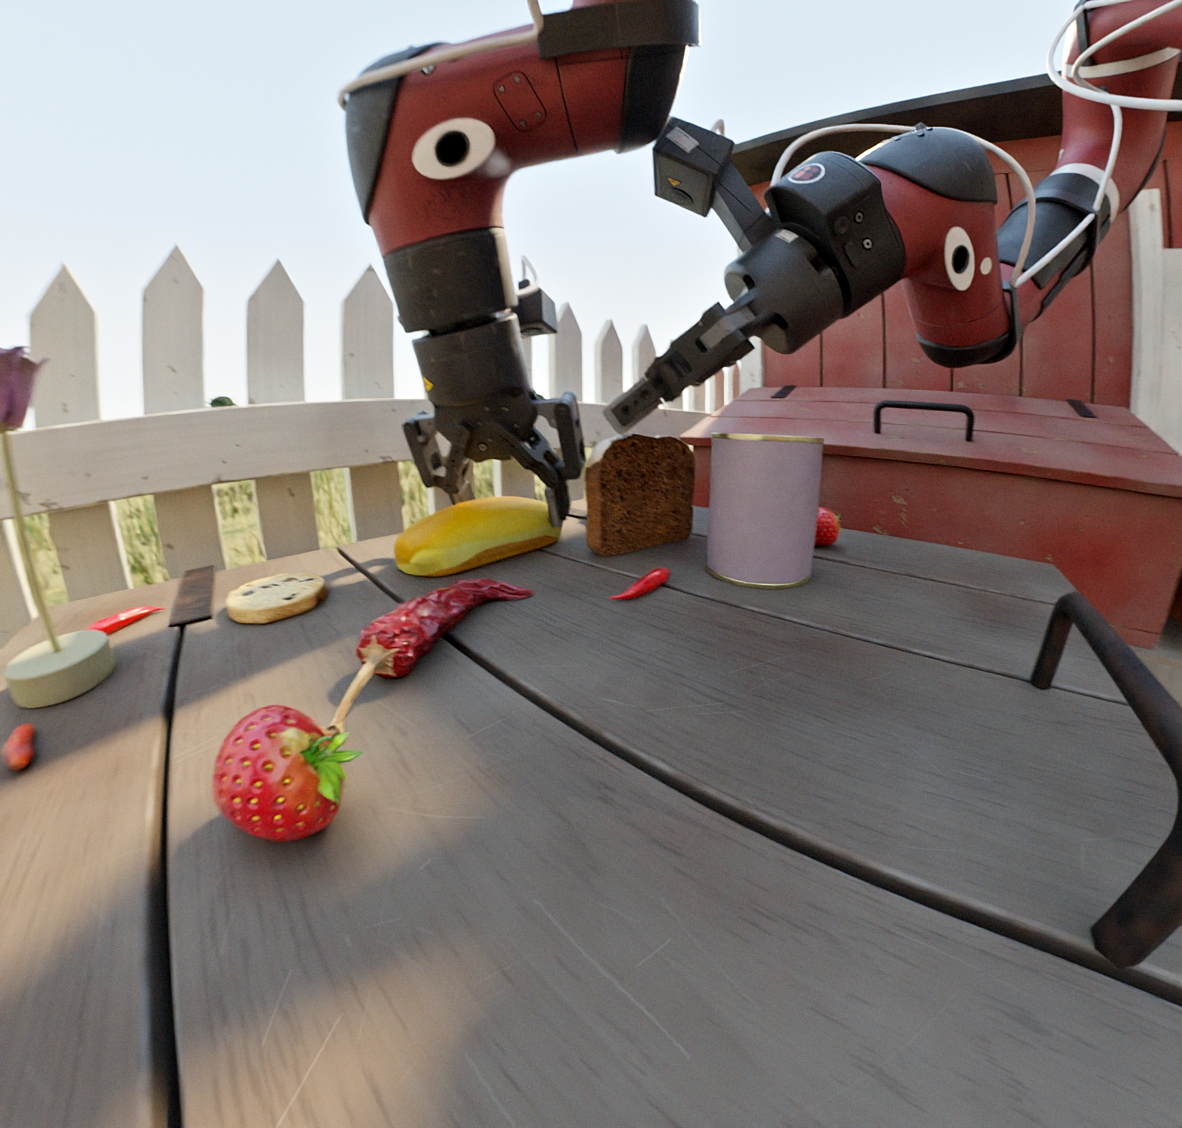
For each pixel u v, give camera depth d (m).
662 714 0.135
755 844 0.081
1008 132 0.340
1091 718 0.087
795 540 0.236
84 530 0.239
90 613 0.174
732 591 0.243
